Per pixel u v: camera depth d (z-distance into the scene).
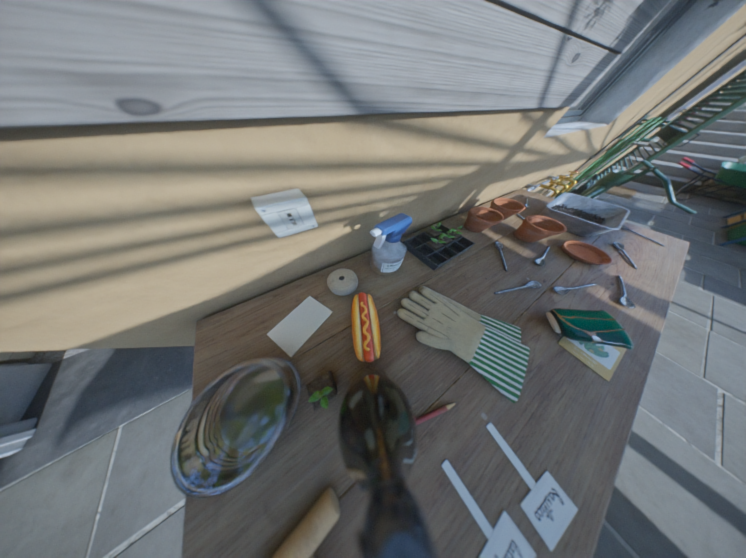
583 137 0.818
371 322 0.343
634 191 2.592
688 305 1.178
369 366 0.316
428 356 0.330
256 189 0.225
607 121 0.883
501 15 0.191
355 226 0.414
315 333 0.357
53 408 0.747
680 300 1.207
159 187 0.174
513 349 0.323
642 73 0.755
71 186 0.145
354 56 0.155
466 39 0.192
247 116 0.151
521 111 0.389
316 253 0.422
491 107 0.300
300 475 0.225
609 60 0.372
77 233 0.171
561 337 0.360
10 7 0.080
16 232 0.150
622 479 0.635
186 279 0.284
